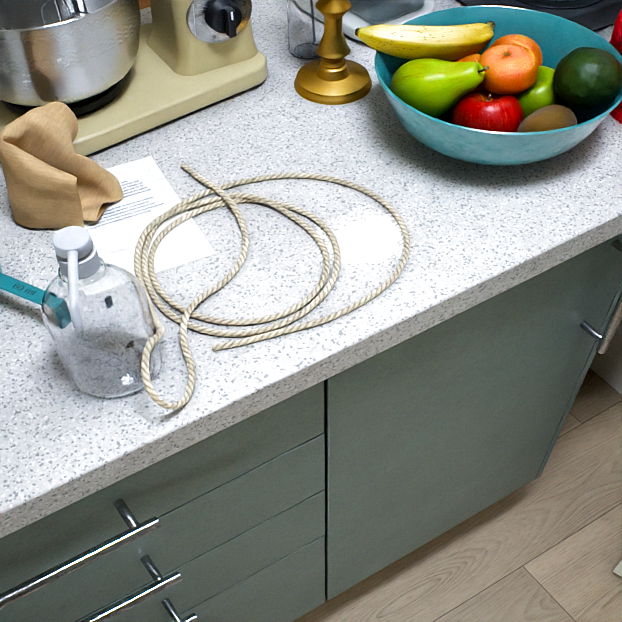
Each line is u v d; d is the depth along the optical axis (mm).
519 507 1633
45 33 820
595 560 1558
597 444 1721
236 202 889
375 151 945
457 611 1501
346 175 919
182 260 840
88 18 830
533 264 849
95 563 855
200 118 990
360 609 1507
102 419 719
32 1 987
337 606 1512
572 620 1486
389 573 1551
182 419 718
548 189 900
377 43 894
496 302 916
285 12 1142
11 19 987
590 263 975
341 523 1145
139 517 835
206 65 996
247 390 737
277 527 1037
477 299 838
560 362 1153
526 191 898
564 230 859
